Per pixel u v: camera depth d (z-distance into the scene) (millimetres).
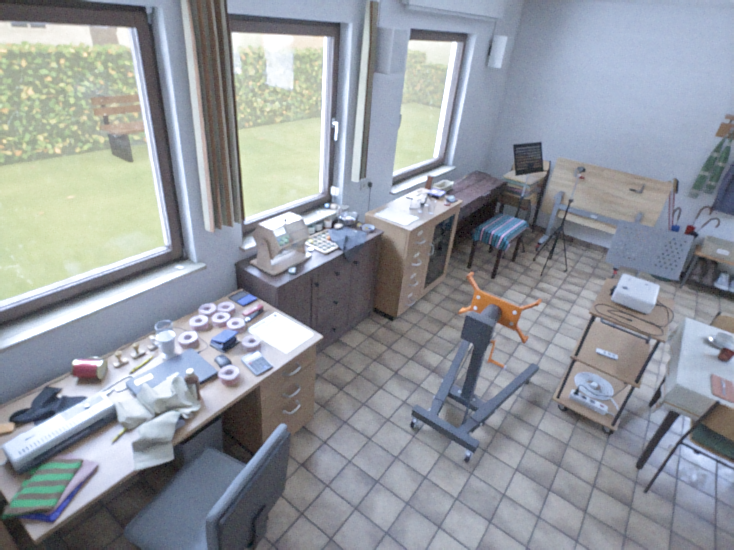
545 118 5275
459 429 2671
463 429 2674
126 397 1924
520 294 4399
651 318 2645
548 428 2931
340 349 3432
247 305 2591
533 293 4439
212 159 2278
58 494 1499
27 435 1643
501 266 4886
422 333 3703
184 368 2063
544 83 5143
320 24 2786
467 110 4796
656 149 4729
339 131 3265
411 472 2552
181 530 1717
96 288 2229
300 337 2377
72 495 1522
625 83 4679
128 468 1638
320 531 2217
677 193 4693
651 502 2527
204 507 1817
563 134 5221
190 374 1864
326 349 3417
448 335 3711
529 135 5456
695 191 4618
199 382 2007
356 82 3123
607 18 4570
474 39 4344
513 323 2607
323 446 2651
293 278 2695
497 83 5195
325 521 2263
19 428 1745
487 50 4650
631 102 4709
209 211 2381
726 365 2503
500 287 4484
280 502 2328
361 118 3159
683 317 4300
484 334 2425
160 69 2073
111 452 1689
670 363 2653
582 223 5175
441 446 2728
